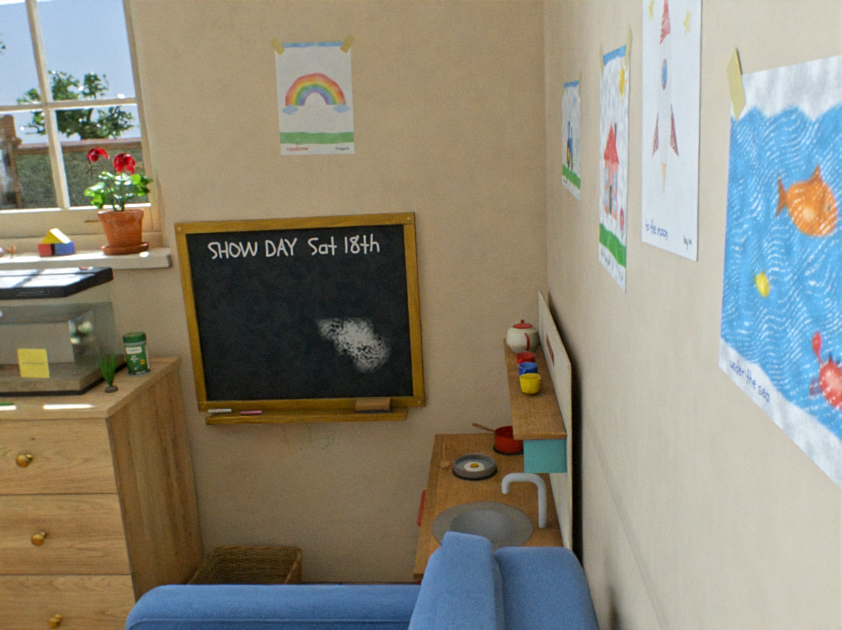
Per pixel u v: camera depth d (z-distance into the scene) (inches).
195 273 84.24
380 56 77.59
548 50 71.62
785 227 16.60
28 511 73.00
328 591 50.83
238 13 77.69
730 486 21.16
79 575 74.30
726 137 20.49
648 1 29.10
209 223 82.33
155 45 79.13
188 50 78.99
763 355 18.19
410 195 80.75
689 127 23.97
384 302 83.29
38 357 73.28
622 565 39.63
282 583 90.21
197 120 80.66
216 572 90.09
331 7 76.83
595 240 45.37
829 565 15.05
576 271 55.40
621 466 38.91
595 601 50.97
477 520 67.00
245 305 84.67
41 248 87.58
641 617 34.88
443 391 85.77
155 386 80.51
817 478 15.47
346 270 82.77
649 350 31.20
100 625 75.50
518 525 64.11
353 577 92.48
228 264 83.68
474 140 78.84
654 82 28.55
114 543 73.09
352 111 79.10
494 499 69.13
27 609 75.74
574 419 60.02
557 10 62.42
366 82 78.32
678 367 26.52
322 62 78.16
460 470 73.80
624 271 36.04
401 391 85.63
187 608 50.00
